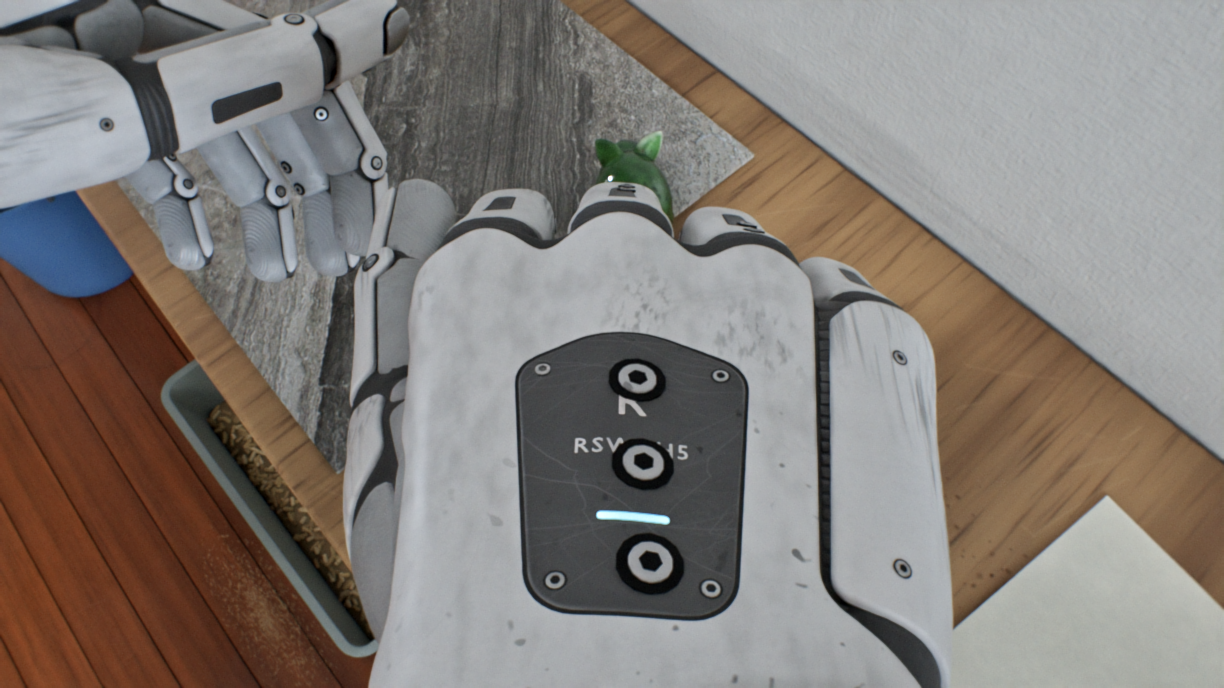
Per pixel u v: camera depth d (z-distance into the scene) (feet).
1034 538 1.037
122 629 3.957
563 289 0.418
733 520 0.327
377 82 1.404
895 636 0.311
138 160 0.541
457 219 1.274
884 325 0.411
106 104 0.512
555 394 0.369
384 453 0.395
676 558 0.312
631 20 1.456
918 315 1.180
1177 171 0.890
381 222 0.588
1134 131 0.901
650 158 1.199
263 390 1.171
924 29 1.036
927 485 0.362
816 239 1.243
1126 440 1.087
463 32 1.447
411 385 0.391
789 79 1.290
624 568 0.307
